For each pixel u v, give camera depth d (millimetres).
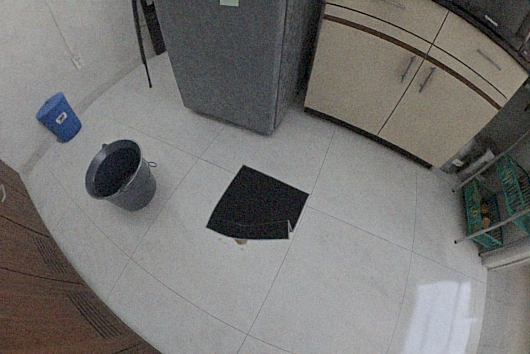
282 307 657
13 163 728
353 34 629
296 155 1006
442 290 655
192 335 584
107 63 1215
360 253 764
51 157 962
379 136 985
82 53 952
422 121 767
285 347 579
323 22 643
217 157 982
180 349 550
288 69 784
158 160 963
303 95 1274
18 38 419
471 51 394
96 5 807
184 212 830
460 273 687
